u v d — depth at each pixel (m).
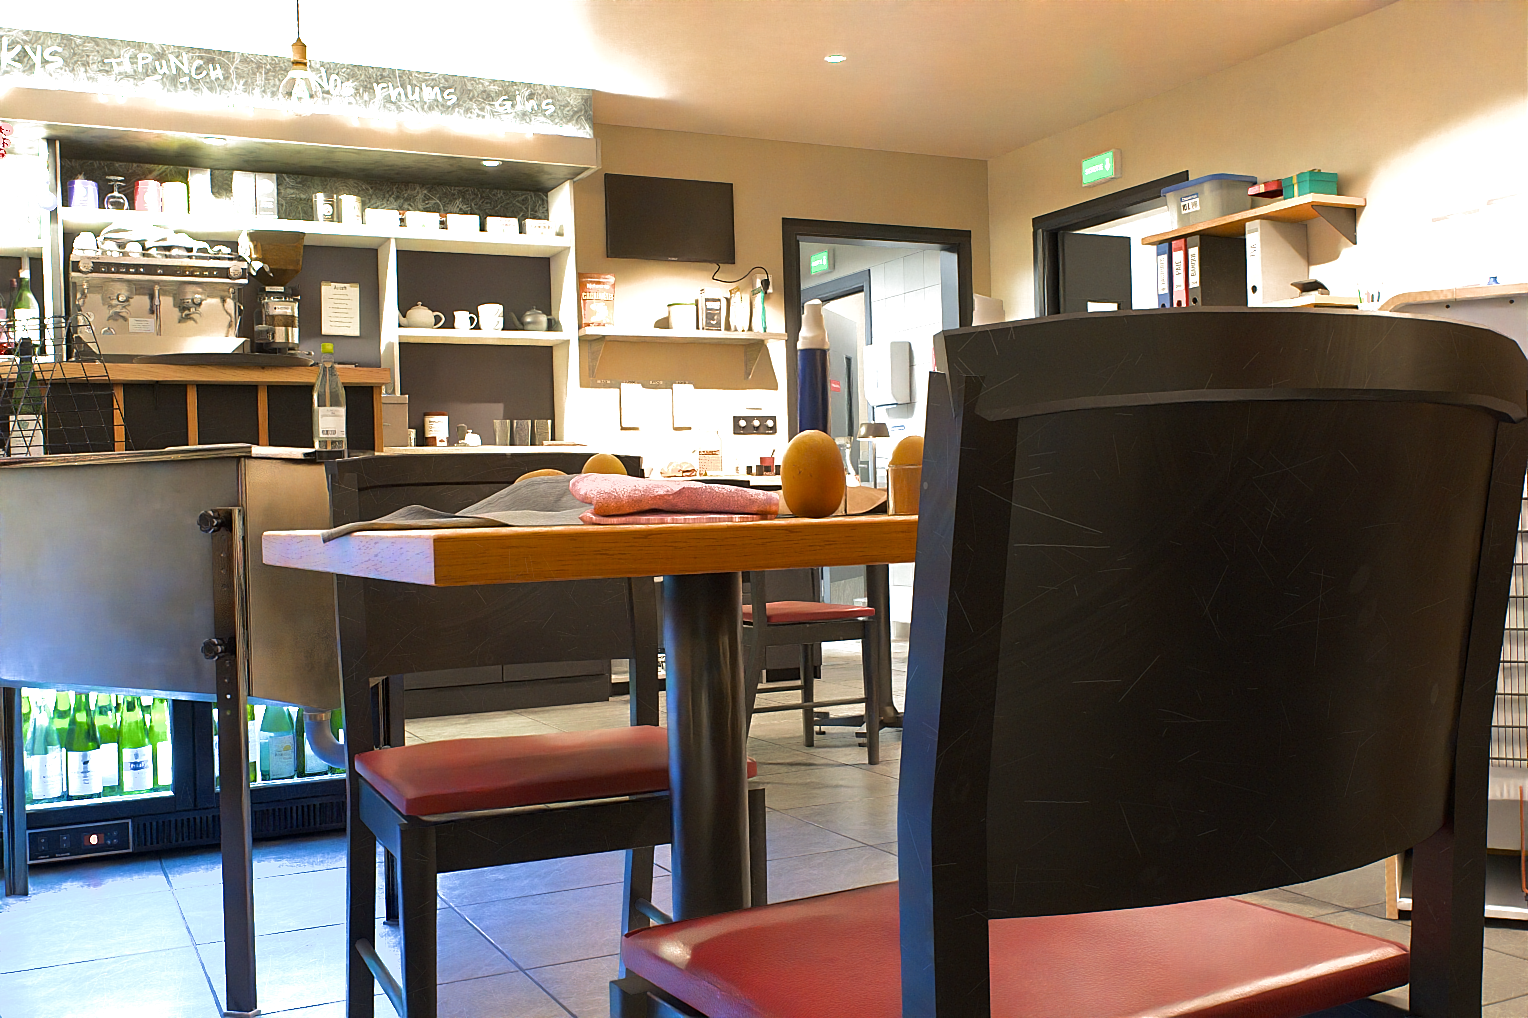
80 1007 2.341
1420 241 5.148
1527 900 2.570
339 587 1.941
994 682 0.720
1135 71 5.960
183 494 2.334
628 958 1.040
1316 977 0.920
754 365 6.754
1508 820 2.689
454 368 6.216
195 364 3.821
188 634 2.335
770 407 6.881
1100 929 0.994
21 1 4.805
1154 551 0.724
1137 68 5.920
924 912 0.722
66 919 2.870
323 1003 2.327
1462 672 0.910
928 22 5.279
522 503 1.377
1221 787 0.757
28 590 2.427
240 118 5.303
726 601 1.384
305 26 5.128
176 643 2.342
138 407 3.872
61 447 3.790
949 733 0.710
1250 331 0.709
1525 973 2.302
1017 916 0.741
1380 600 0.793
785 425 6.915
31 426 3.429
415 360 6.143
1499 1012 2.134
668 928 1.056
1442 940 0.928
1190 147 6.144
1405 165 5.195
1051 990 0.883
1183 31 5.465
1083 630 0.723
